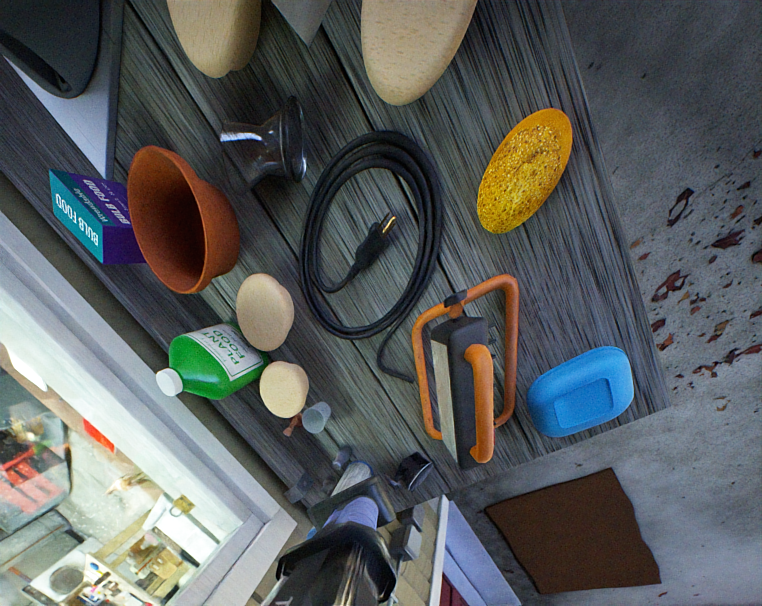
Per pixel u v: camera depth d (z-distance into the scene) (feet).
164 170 1.111
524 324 1.146
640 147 2.095
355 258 1.182
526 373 1.247
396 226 1.112
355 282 1.285
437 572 3.633
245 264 1.422
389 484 1.894
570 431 1.217
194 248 1.441
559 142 0.807
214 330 1.486
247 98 1.052
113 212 1.303
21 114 1.393
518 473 4.024
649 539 3.883
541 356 1.190
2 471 7.680
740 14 1.699
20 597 15.040
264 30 0.937
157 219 1.260
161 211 1.254
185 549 3.680
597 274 0.986
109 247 1.325
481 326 0.832
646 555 4.013
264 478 2.178
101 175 1.425
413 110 0.921
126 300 1.611
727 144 1.961
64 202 1.236
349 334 1.438
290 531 2.149
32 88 1.264
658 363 1.066
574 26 1.913
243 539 1.914
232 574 1.717
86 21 1.025
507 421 1.402
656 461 3.286
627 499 3.644
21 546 14.511
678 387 2.823
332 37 0.894
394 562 3.111
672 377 2.795
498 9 0.761
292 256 1.318
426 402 1.463
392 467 1.856
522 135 0.821
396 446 1.744
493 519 4.650
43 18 0.985
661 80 1.913
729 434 2.893
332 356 1.544
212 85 1.067
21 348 1.883
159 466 1.920
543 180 0.852
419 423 1.590
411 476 1.678
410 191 1.038
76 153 1.406
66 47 1.059
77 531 16.996
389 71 0.793
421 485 1.855
